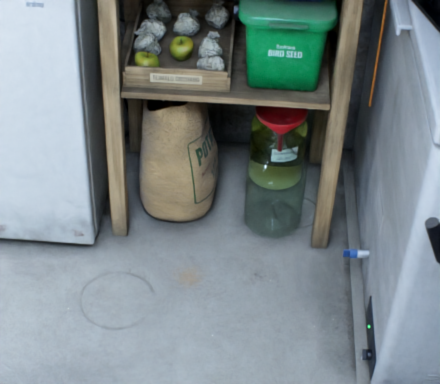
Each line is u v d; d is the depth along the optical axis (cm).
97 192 241.9
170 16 238.1
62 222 236.4
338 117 217.2
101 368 214.9
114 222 246.5
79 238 240.1
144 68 214.2
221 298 233.4
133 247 246.7
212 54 215.0
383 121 216.3
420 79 169.9
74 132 215.3
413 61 180.1
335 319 228.7
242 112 275.3
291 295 234.7
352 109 271.6
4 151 220.9
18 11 192.9
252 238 250.6
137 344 221.0
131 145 276.0
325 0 208.2
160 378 213.2
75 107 210.1
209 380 213.2
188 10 242.4
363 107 254.6
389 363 198.7
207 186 248.7
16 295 231.9
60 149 219.3
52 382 211.1
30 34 196.9
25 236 241.0
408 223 176.5
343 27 199.8
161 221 254.8
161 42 233.1
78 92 207.3
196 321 227.2
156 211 249.1
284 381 213.4
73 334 222.7
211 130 255.4
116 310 229.2
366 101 248.8
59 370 214.0
